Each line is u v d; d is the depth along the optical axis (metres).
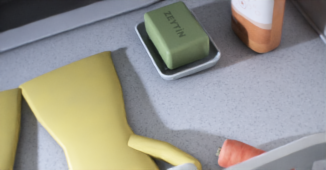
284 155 0.315
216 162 0.573
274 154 0.316
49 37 0.718
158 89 0.644
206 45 0.639
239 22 0.660
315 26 0.686
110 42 0.702
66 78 0.653
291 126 0.595
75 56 0.690
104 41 0.704
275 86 0.633
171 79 0.642
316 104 0.612
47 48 0.704
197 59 0.652
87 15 0.726
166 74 0.651
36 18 1.049
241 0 0.628
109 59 0.673
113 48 0.694
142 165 0.558
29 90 0.649
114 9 0.730
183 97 0.633
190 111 0.619
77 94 0.633
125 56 0.683
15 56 0.700
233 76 0.648
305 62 0.654
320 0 0.657
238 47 0.678
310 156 0.327
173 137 0.598
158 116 0.618
